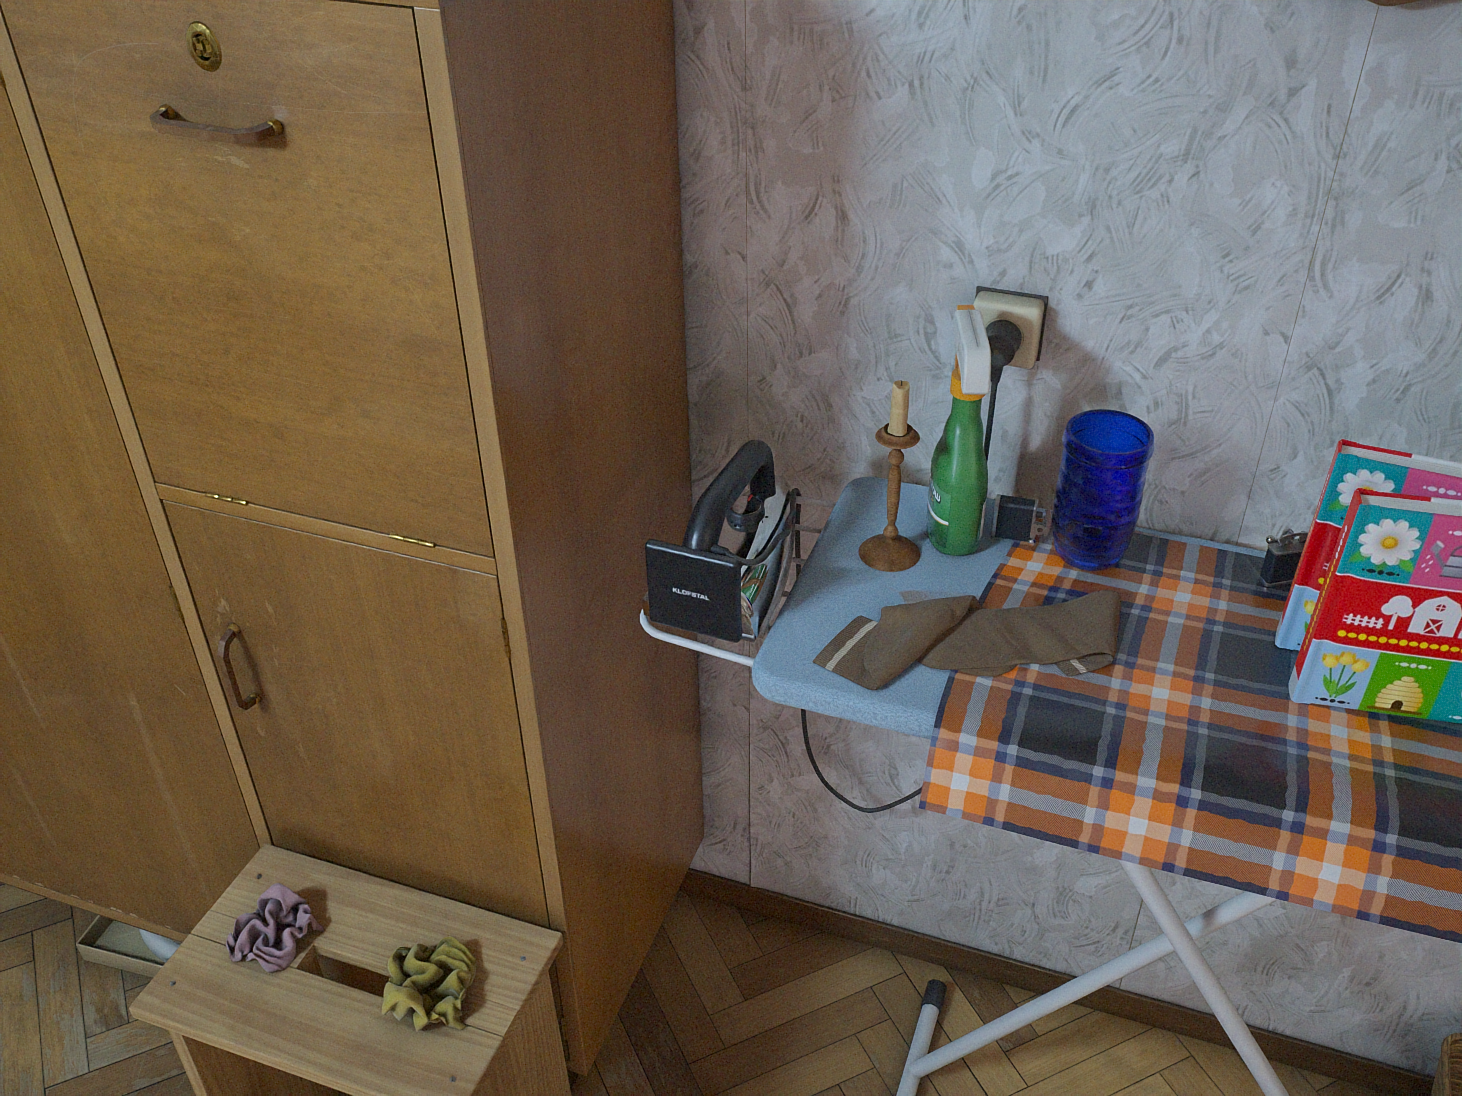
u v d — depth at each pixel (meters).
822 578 1.310
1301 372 1.281
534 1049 1.521
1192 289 1.270
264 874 1.551
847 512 1.395
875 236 1.347
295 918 1.485
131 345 1.199
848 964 1.969
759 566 1.274
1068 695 1.177
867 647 1.225
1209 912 1.461
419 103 0.957
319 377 1.144
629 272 1.300
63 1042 1.881
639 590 1.504
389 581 1.264
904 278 1.363
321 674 1.383
